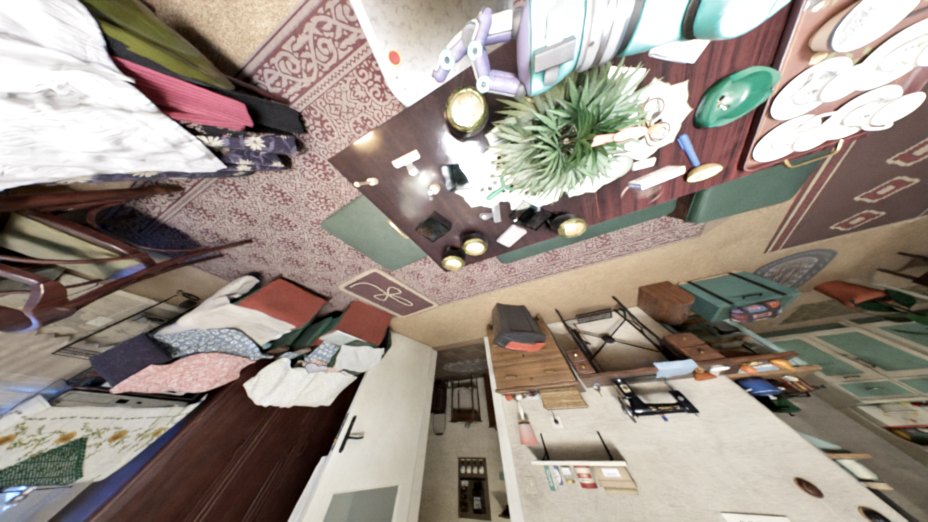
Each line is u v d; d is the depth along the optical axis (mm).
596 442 1310
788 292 1296
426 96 377
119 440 1128
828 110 396
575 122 284
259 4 615
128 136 414
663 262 1490
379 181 496
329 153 919
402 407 1833
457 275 1572
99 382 1274
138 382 1095
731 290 1447
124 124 398
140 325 1683
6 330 711
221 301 1181
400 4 483
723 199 709
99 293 742
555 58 150
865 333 2075
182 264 1165
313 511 1081
